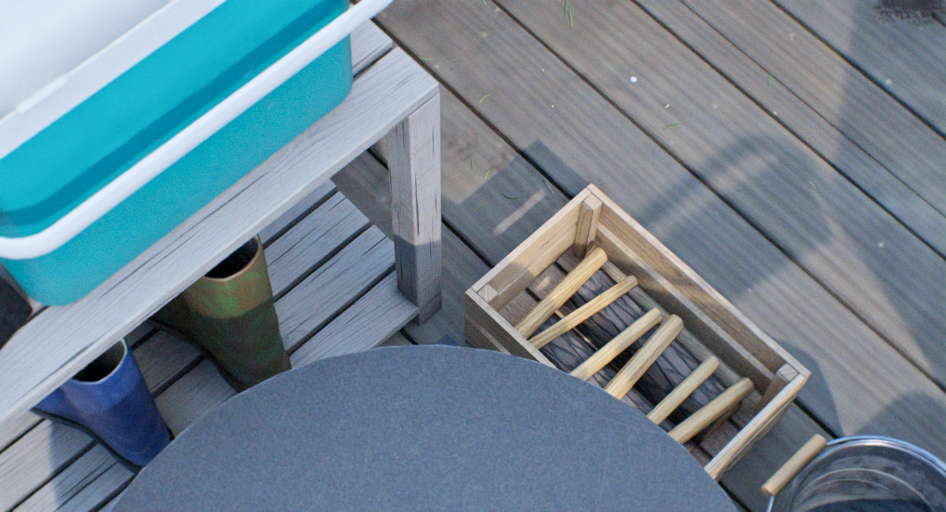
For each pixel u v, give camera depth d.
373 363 1.270
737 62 1.945
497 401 1.243
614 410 1.253
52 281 1.161
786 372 1.586
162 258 1.231
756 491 1.679
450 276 1.799
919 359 1.755
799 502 1.570
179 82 1.077
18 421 1.646
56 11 0.933
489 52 1.949
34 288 1.173
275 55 1.151
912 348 1.761
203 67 1.086
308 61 1.064
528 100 1.915
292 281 1.728
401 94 1.306
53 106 0.982
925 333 1.770
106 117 1.040
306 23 1.150
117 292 1.216
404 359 1.272
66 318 1.205
